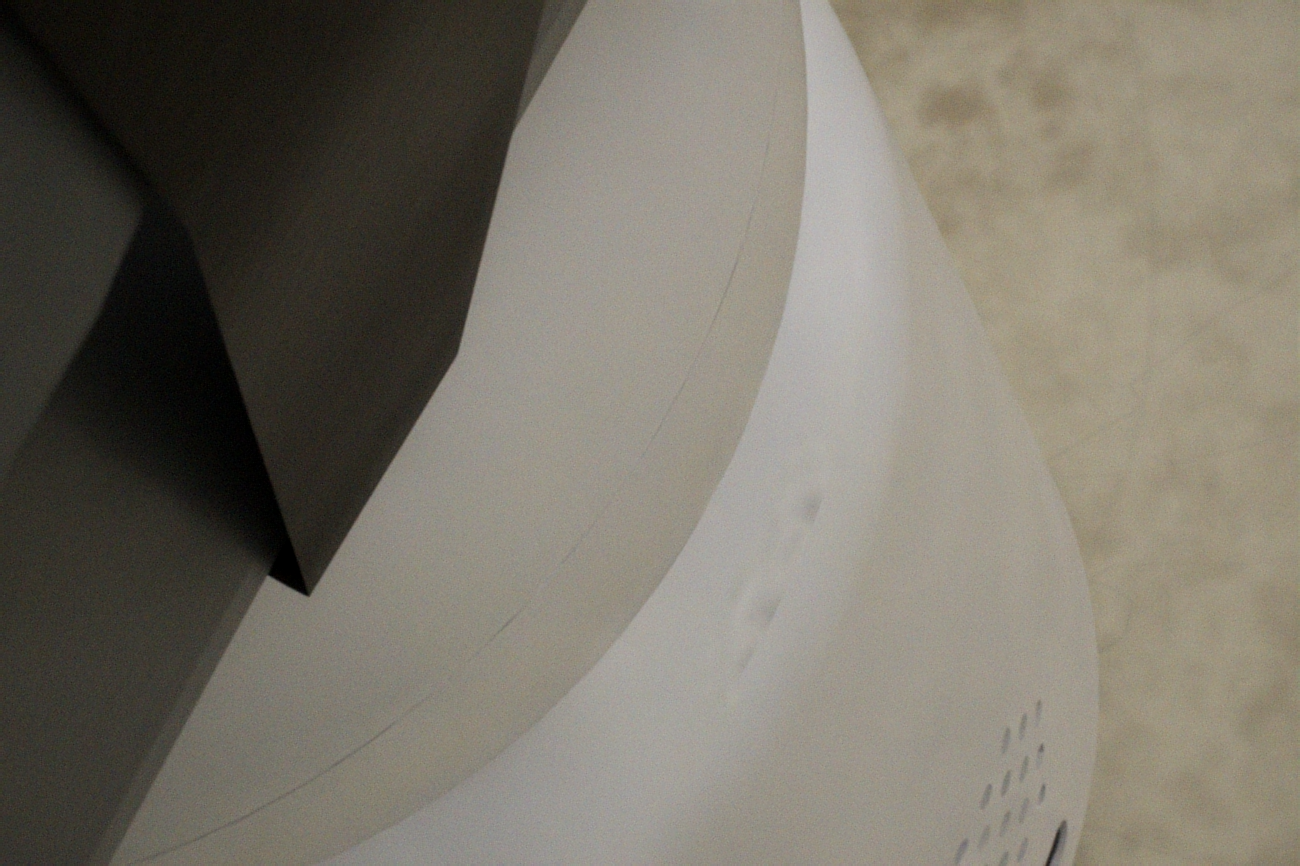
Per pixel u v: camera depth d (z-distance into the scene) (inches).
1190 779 9.26
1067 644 8.43
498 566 4.78
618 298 4.73
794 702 6.31
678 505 5.20
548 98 4.54
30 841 2.87
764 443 6.32
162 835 4.86
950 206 10.27
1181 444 9.69
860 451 6.37
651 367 4.86
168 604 2.89
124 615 2.80
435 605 4.73
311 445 2.06
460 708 5.00
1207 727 9.30
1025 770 8.06
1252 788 9.19
